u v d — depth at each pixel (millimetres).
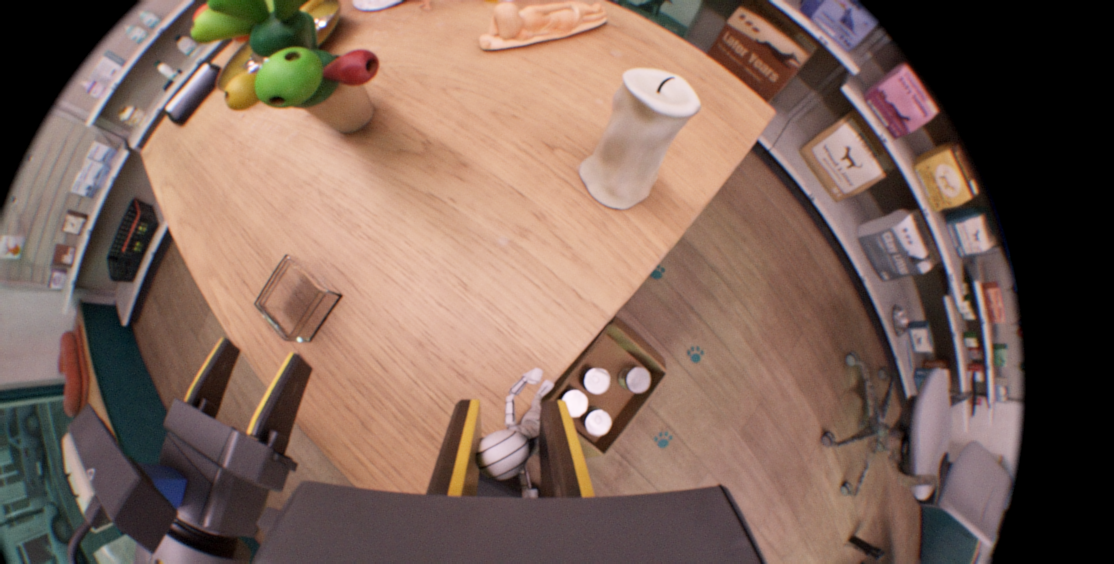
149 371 1166
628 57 208
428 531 52
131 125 442
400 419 244
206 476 133
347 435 248
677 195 219
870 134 353
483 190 229
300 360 184
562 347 233
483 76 221
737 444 999
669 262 980
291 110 233
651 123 126
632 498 58
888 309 757
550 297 231
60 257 410
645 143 143
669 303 990
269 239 243
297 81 82
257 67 208
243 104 94
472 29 215
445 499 59
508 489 874
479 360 237
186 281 1110
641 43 204
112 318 1011
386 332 240
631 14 198
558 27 192
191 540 118
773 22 299
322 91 125
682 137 213
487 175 228
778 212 922
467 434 99
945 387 389
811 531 988
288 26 85
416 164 231
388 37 221
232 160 241
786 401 974
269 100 85
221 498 132
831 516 975
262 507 165
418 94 226
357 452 248
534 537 51
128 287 1005
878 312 795
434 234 234
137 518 63
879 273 727
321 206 238
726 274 966
